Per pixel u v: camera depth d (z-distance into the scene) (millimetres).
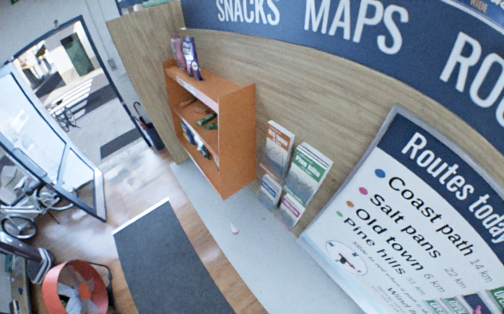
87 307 1004
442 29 103
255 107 567
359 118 289
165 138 1089
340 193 421
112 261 1585
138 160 2598
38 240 1668
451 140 154
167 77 832
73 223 1891
